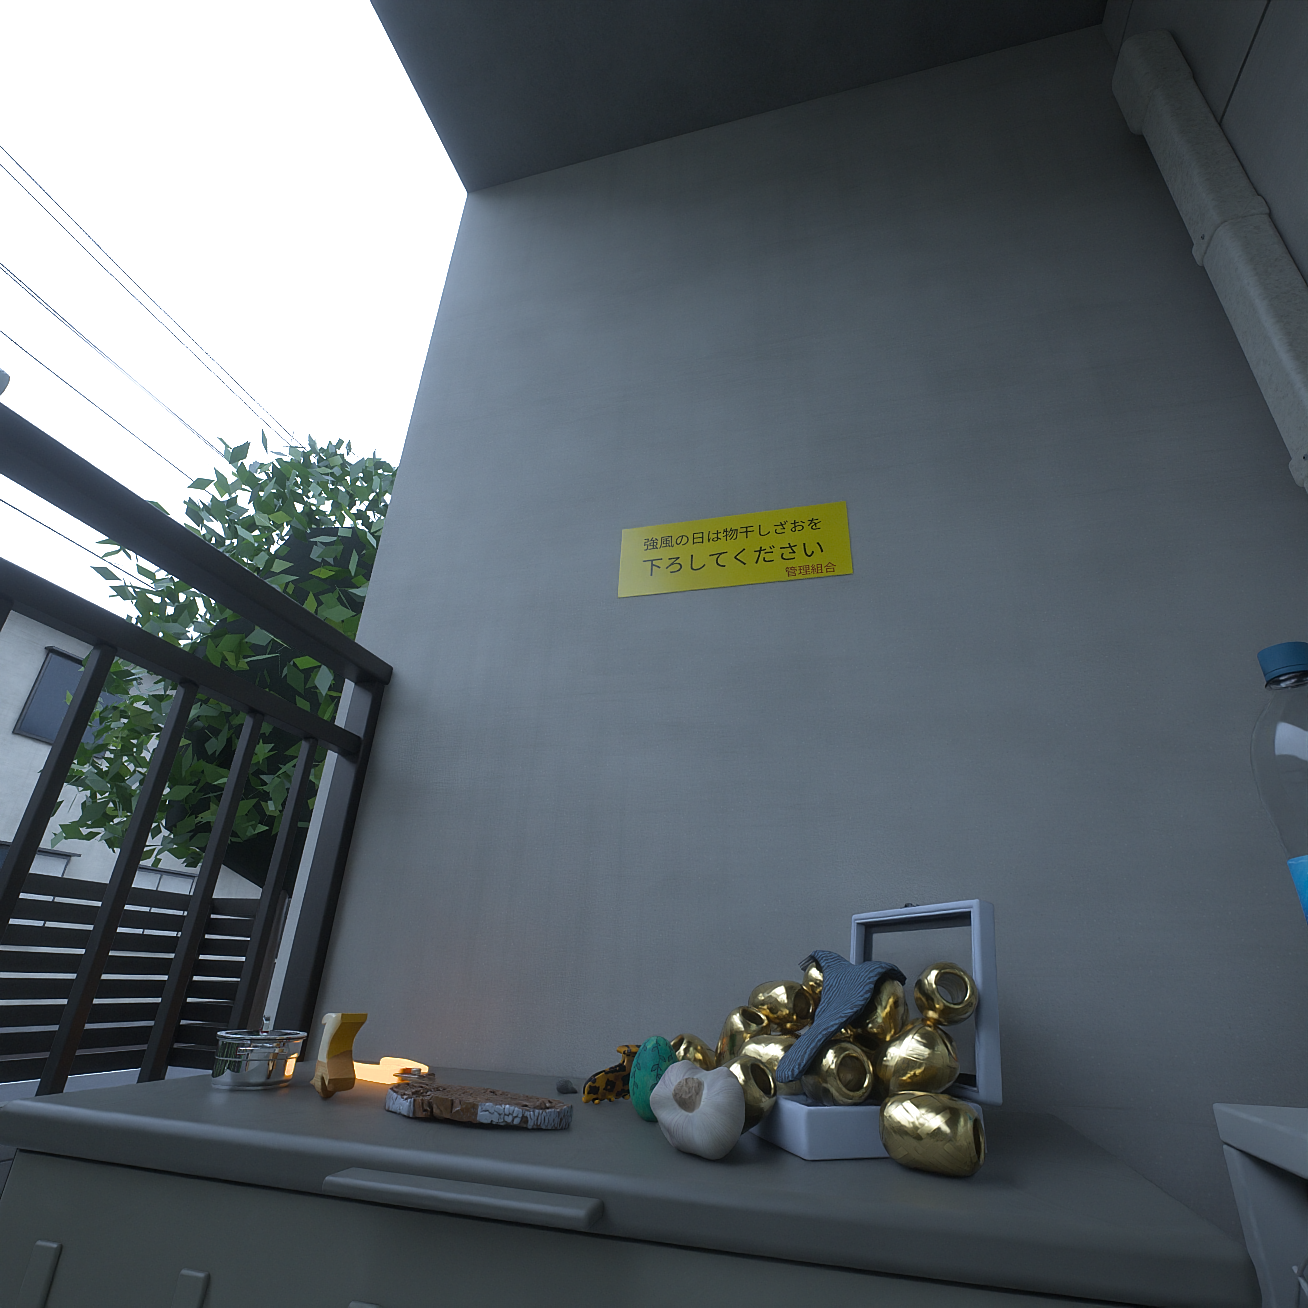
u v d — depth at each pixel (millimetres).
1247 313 895
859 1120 487
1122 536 926
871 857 839
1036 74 1367
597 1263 411
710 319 1311
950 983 569
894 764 878
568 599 1121
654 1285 400
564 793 980
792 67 1472
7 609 639
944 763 863
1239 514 897
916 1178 435
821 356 1200
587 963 874
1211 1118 660
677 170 1544
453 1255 432
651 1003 835
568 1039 842
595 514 1182
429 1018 896
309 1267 450
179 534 794
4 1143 533
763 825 889
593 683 1043
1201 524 905
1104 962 735
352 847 1032
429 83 1522
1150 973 720
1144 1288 339
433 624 1173
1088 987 729
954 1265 361
